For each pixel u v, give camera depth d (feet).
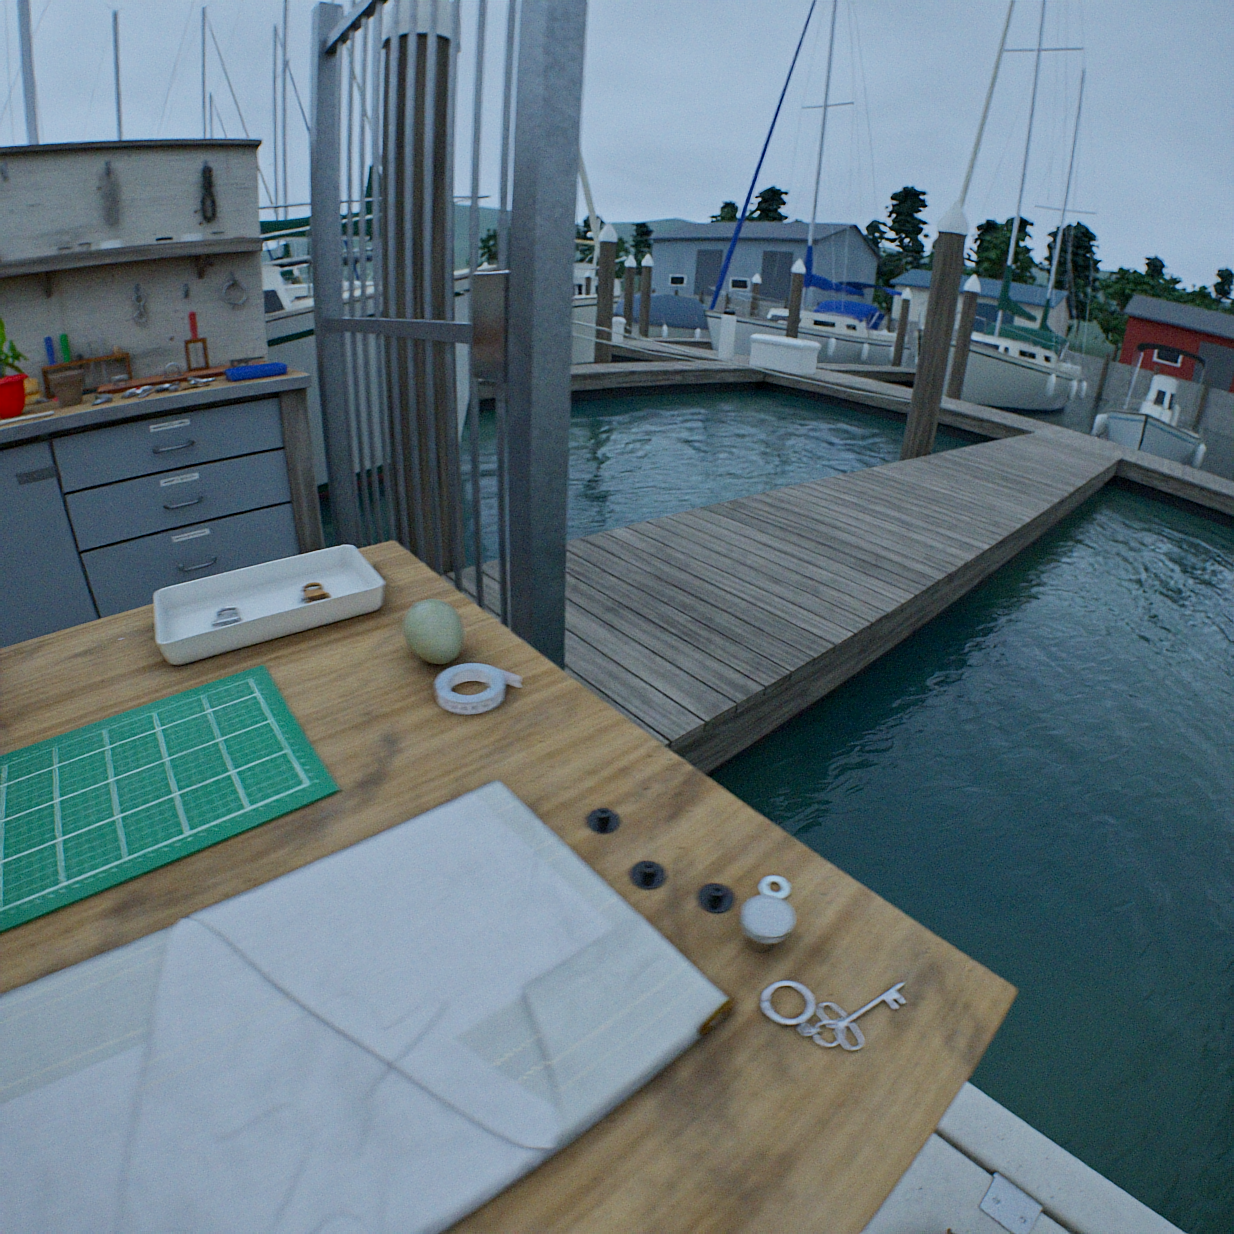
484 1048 0.913
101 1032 0.798
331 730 1.680
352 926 1.100
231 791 1.410
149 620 2.126
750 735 6.922
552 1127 0.806
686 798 1.550
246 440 5.720
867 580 9.199
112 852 1.171
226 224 6.131
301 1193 0.657
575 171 2.910
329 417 6.399
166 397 4.894
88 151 4.727
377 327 4.908
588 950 1.102
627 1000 1.018
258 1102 0.763
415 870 1.248
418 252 6.622
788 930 1.103
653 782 1.598
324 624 2.181
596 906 1.202
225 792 1.403
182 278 6.065
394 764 1.584
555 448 3.592
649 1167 0.776
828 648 7.329
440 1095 0.830
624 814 1.491
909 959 1.124
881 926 1.203
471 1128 0.794
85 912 1.025
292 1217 0.624
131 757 1.457
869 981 1.084
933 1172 1.447
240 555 6.123
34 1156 0.584
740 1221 0.699
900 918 1.219
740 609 8.104
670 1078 0.915
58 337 5.355
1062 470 19.147
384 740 1.665
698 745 6.205
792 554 9.919
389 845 1.307
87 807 1.271
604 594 8.303
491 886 1.227
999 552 12.074
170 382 5.652
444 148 6.221
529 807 1.491
